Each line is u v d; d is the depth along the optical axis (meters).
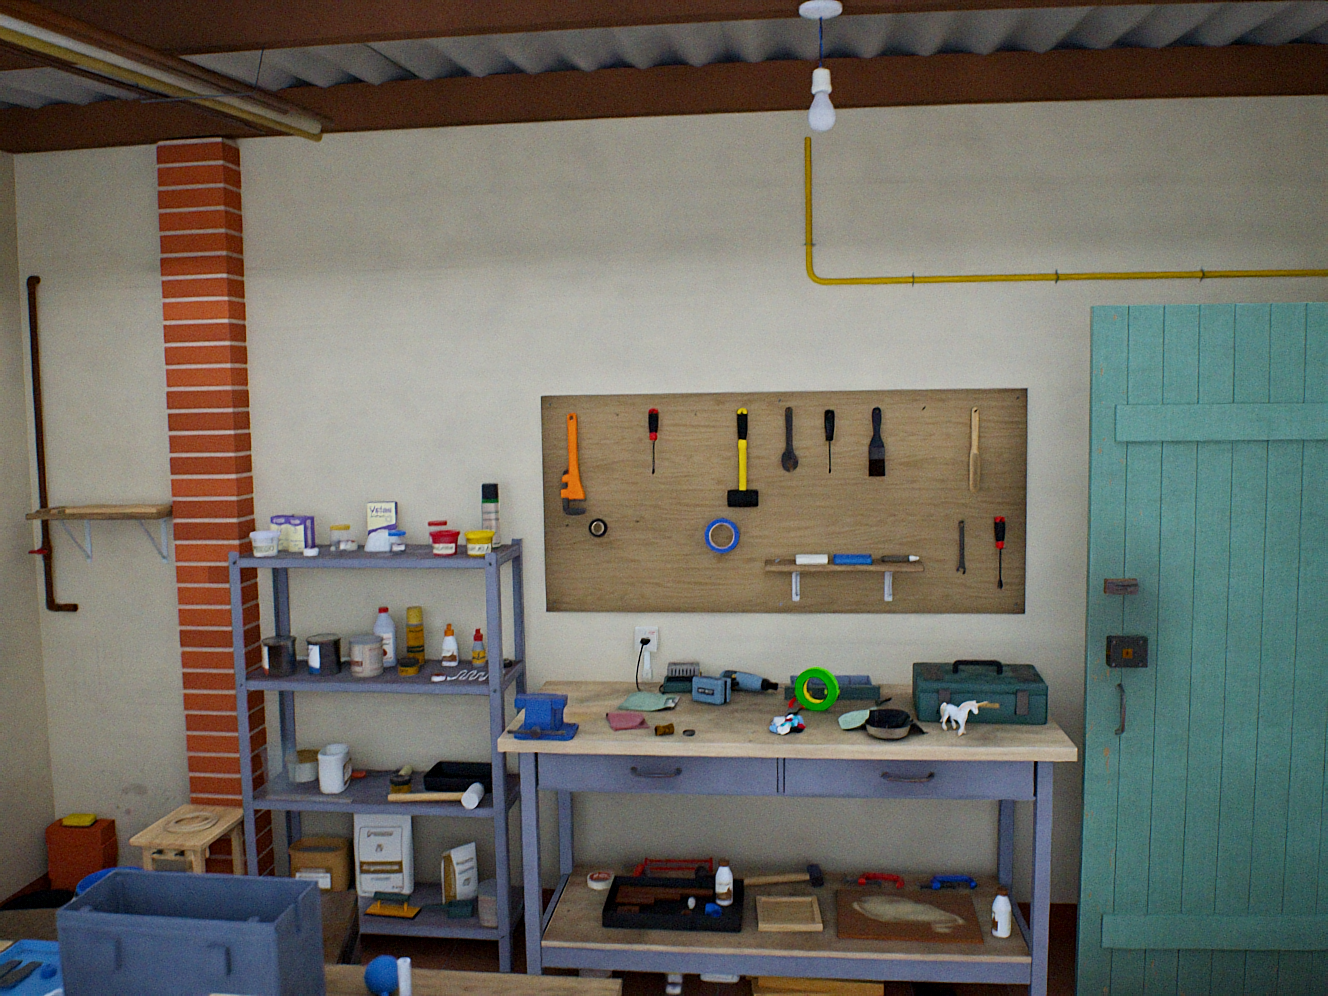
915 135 3.432
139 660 3.883
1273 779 2.974
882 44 3.244
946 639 3.556
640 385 3.597
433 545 3.434
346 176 3.648
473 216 3.611
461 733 3.769
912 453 3.502
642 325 3.580
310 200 3.669
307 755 3.735
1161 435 2.916
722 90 3.412
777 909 3.330
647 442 3.595
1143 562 2.964
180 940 1.607
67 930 1.628
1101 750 3.020
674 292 3.559
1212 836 3.005
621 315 3.585
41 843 3.895
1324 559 2.909
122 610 3.874
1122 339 2.921
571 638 3.696
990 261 3.440
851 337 3.508
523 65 3.340
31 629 3.869
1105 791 3.028
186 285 3.618
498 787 3.410
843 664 3.601
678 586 3.624
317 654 3.525
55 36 1.897
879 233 3.471
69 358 3.816
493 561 3.349
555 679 3.715
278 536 3.498
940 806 3.605
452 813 3.438
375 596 3.762
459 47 3.150
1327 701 2.940
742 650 3.634
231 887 1.760
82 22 1.840
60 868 3.860
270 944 1.588
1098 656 2.999
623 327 3.587
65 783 3.961
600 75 3.450
